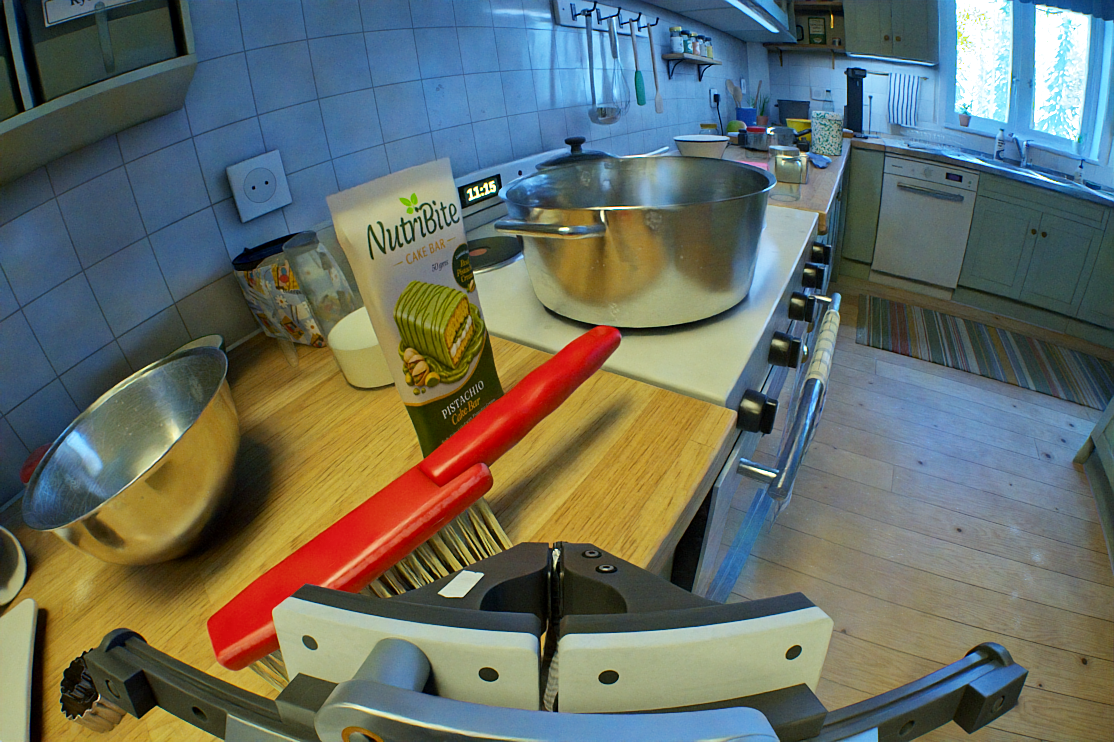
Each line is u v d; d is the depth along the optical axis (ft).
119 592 0.571
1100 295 4.049
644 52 3.810
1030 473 3.098
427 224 0.691
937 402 4.502
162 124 1.121
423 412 0.777
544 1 2.597
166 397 0.901
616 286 1.190
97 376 1.116
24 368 0.826
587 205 1.849
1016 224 4.923
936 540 2.966
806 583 3.068
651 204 1.859
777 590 3.089
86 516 0.399
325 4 1.489
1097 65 3.196
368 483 0.899
